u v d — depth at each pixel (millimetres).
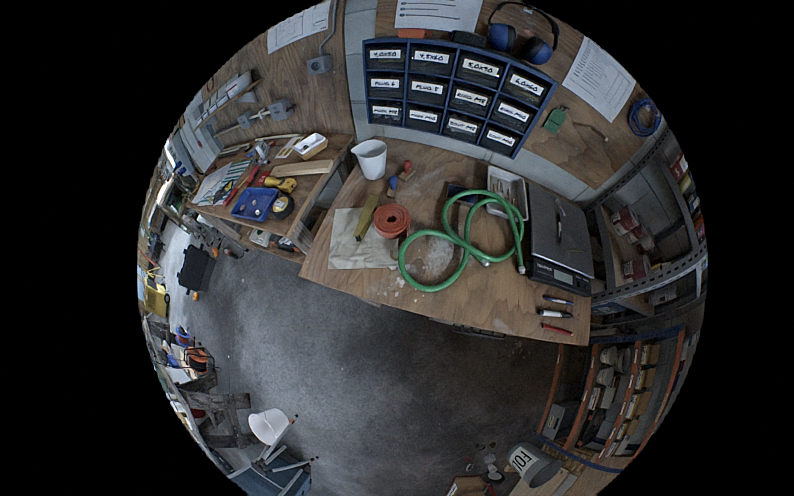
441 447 969
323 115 525
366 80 284
